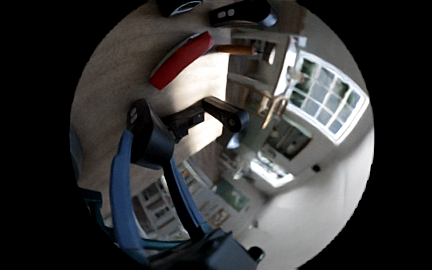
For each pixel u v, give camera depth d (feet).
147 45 0.251
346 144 2.576
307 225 2.440
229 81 4.339
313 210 2.995
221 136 6.376
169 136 0.318
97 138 0.248
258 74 5.547
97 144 0.255
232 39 2.702
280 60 2.066
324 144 4.102
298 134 5.043
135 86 0.349
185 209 0.208
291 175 7.964
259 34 1.869
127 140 0.184
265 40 2.014
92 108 0.171
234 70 4.074
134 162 0.195
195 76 0.621
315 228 1.728
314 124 4.388
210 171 10.276
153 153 0.233
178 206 0.220
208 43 0.352
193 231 0.175
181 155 1.040
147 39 0.225
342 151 2.925
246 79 3.356
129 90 0.332
